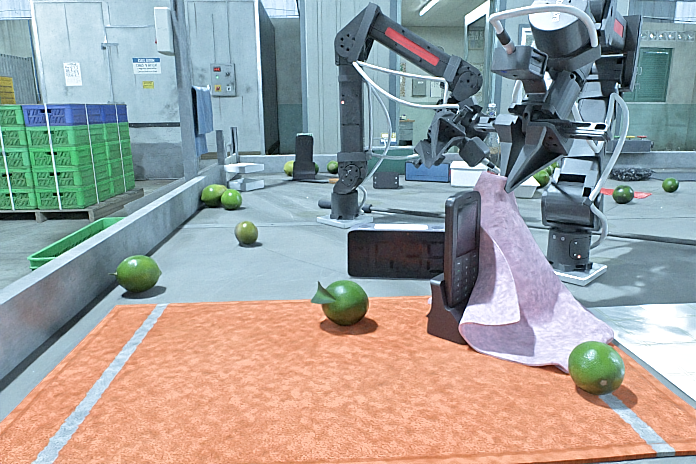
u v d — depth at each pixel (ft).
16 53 28.768
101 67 21.454
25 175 13.797
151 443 1.216
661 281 2.371
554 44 1.751
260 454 1.178
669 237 2.940
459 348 1.695
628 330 1.843
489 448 1.193
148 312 2.007
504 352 1.649
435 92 30.702
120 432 1.257
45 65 21.268
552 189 2.330
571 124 1.757
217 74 21.577
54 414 1.331
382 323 1.899
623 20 2.408
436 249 2.370
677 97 32.157
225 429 1.271
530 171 1.875
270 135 25.916
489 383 1.478
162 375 1.528
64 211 14.109
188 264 2.682
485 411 1.341
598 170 2.280
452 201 1.669
